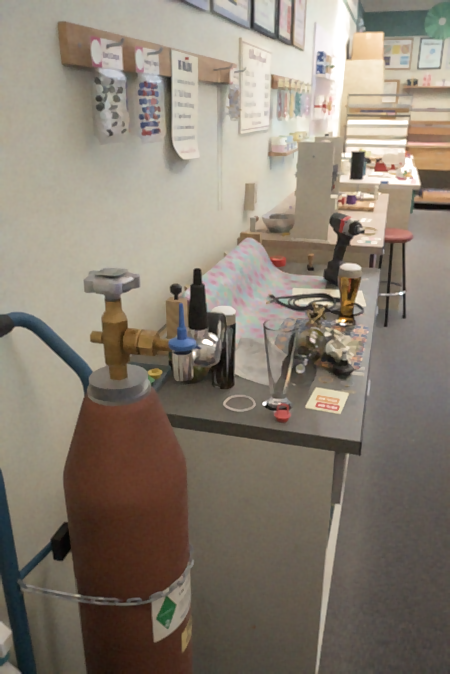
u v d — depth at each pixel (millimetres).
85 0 1102
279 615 1318
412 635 1655
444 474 2376
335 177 2335
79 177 1147
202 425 1187
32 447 1083
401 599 1776
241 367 1403
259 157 2669
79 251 1177
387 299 3892
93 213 1217
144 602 813
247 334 1607
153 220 1533
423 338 3756
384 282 4163
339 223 1978
